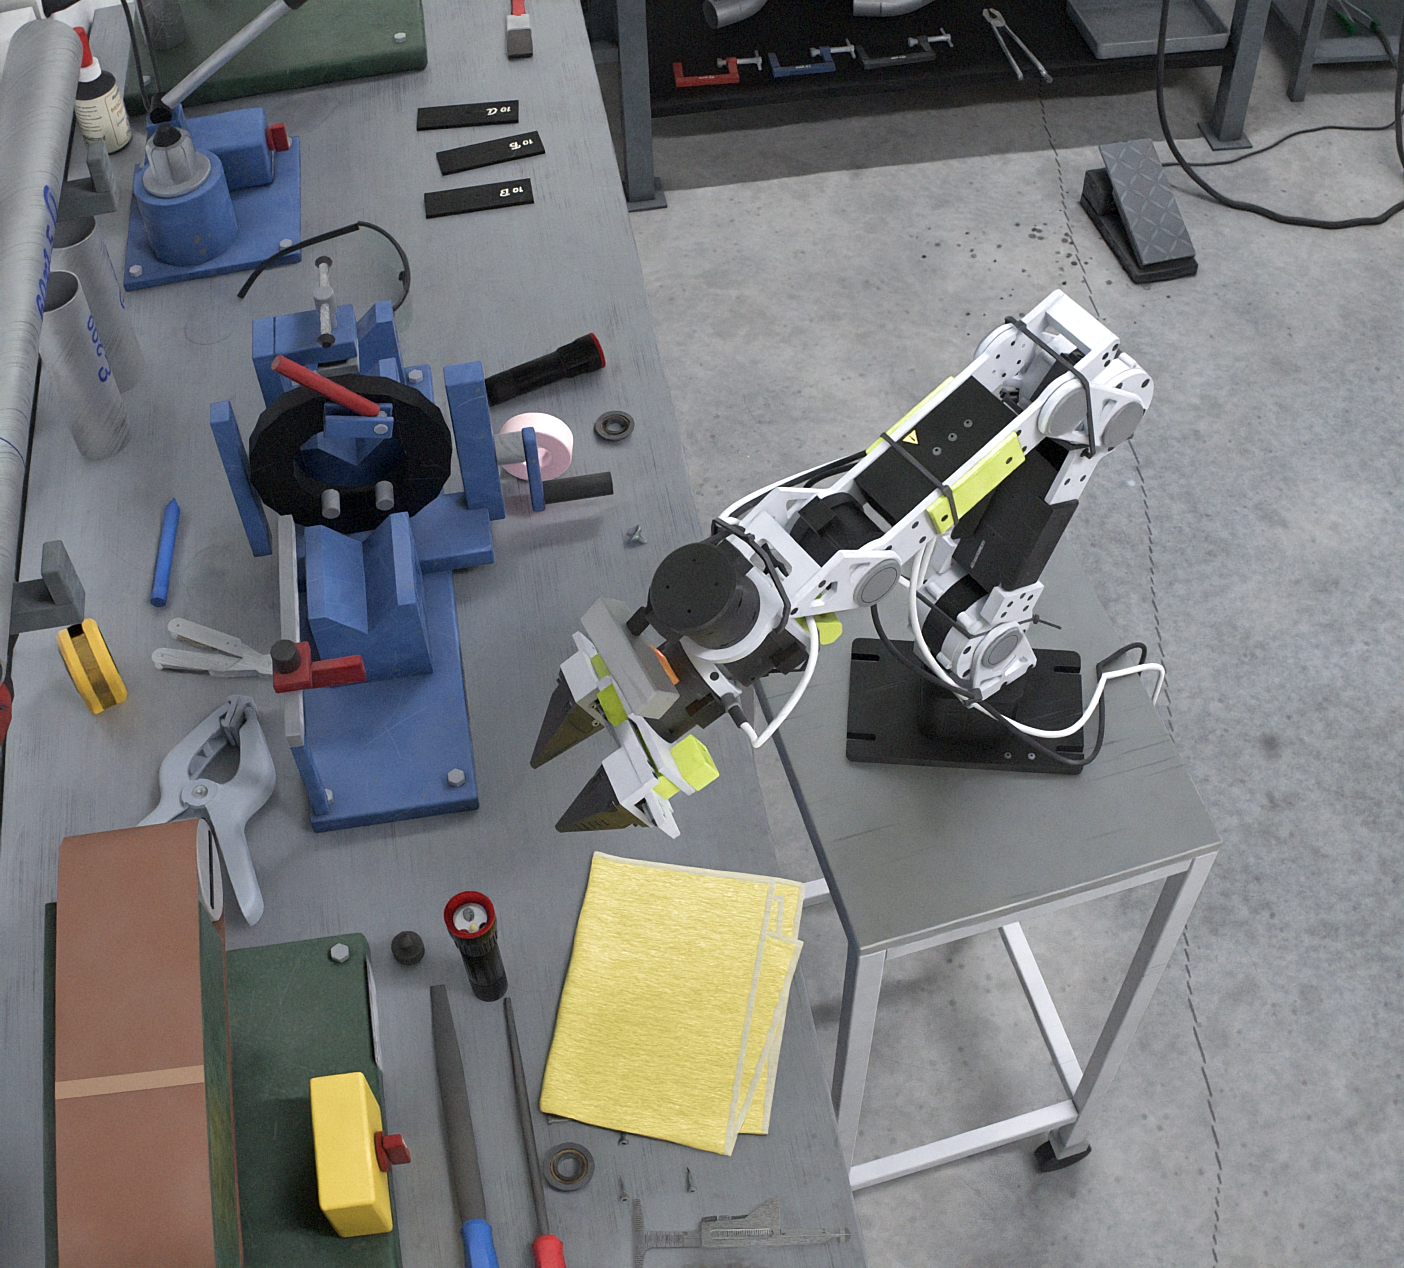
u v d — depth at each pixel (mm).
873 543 1207
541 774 1455
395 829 1425
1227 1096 2190
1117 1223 2092
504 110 1999
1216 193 3252
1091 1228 2090
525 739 1476
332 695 1482
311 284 1829
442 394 1724
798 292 3117
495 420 1700
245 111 1904
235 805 1400
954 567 1423
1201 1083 2203
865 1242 2090
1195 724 2545
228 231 1842
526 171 1935
